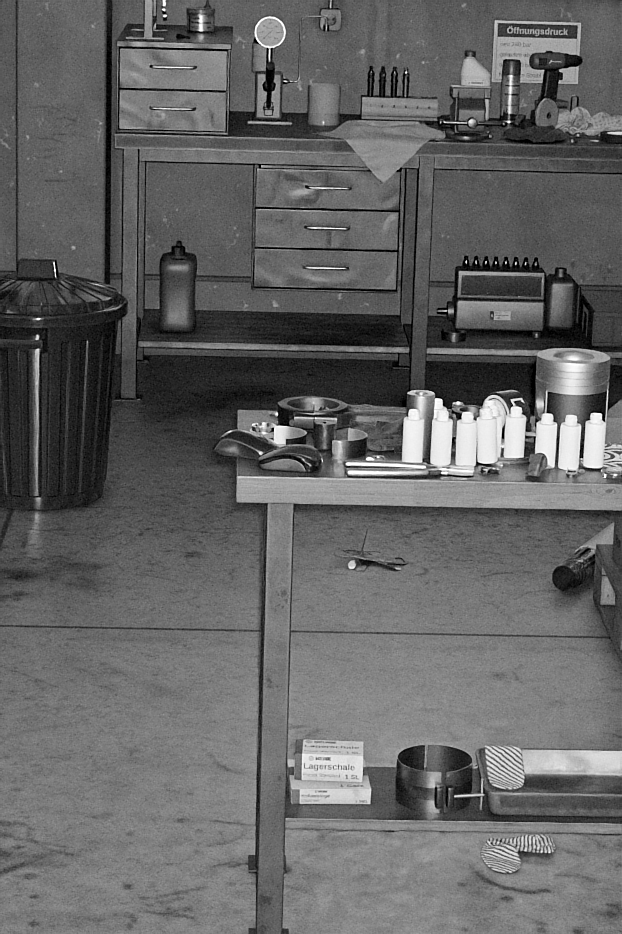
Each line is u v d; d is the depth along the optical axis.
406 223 8.401
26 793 4.703
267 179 7.751
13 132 8.407
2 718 5.091
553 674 5.460
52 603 5.849
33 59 7.998
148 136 7.672
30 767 4.833
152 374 8.312
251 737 5.027
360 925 4.180
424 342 7.908
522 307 8.200
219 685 5.326
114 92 8.381
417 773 4.176
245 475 3.823
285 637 3.955
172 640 5.610
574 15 8.356
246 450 3.924
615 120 7.961
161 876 4.350
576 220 8.541
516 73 8.224
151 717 5.123
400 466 3.877
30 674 5.358
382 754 4.957
